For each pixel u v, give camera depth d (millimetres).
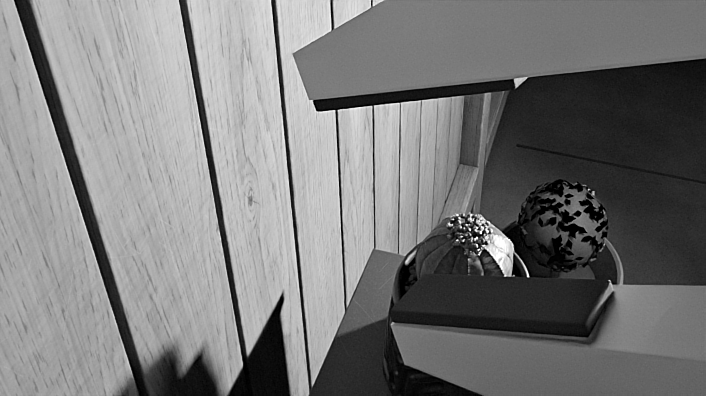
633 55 77
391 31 92
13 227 323
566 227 1402
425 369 111
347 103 101
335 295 839
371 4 784
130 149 398
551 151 2281
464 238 517
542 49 82
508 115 2405
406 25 90
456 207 1501
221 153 503
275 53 560
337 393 568
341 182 786
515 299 105
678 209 2127
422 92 94
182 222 467
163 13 406
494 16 84
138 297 433
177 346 490
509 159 2238
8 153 312
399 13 90
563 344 95
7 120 308
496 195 2113
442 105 1284
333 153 741
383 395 570
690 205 2144
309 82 102
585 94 2530
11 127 311
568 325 96
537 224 1426
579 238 1408
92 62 355
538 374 99
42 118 328
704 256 1994
